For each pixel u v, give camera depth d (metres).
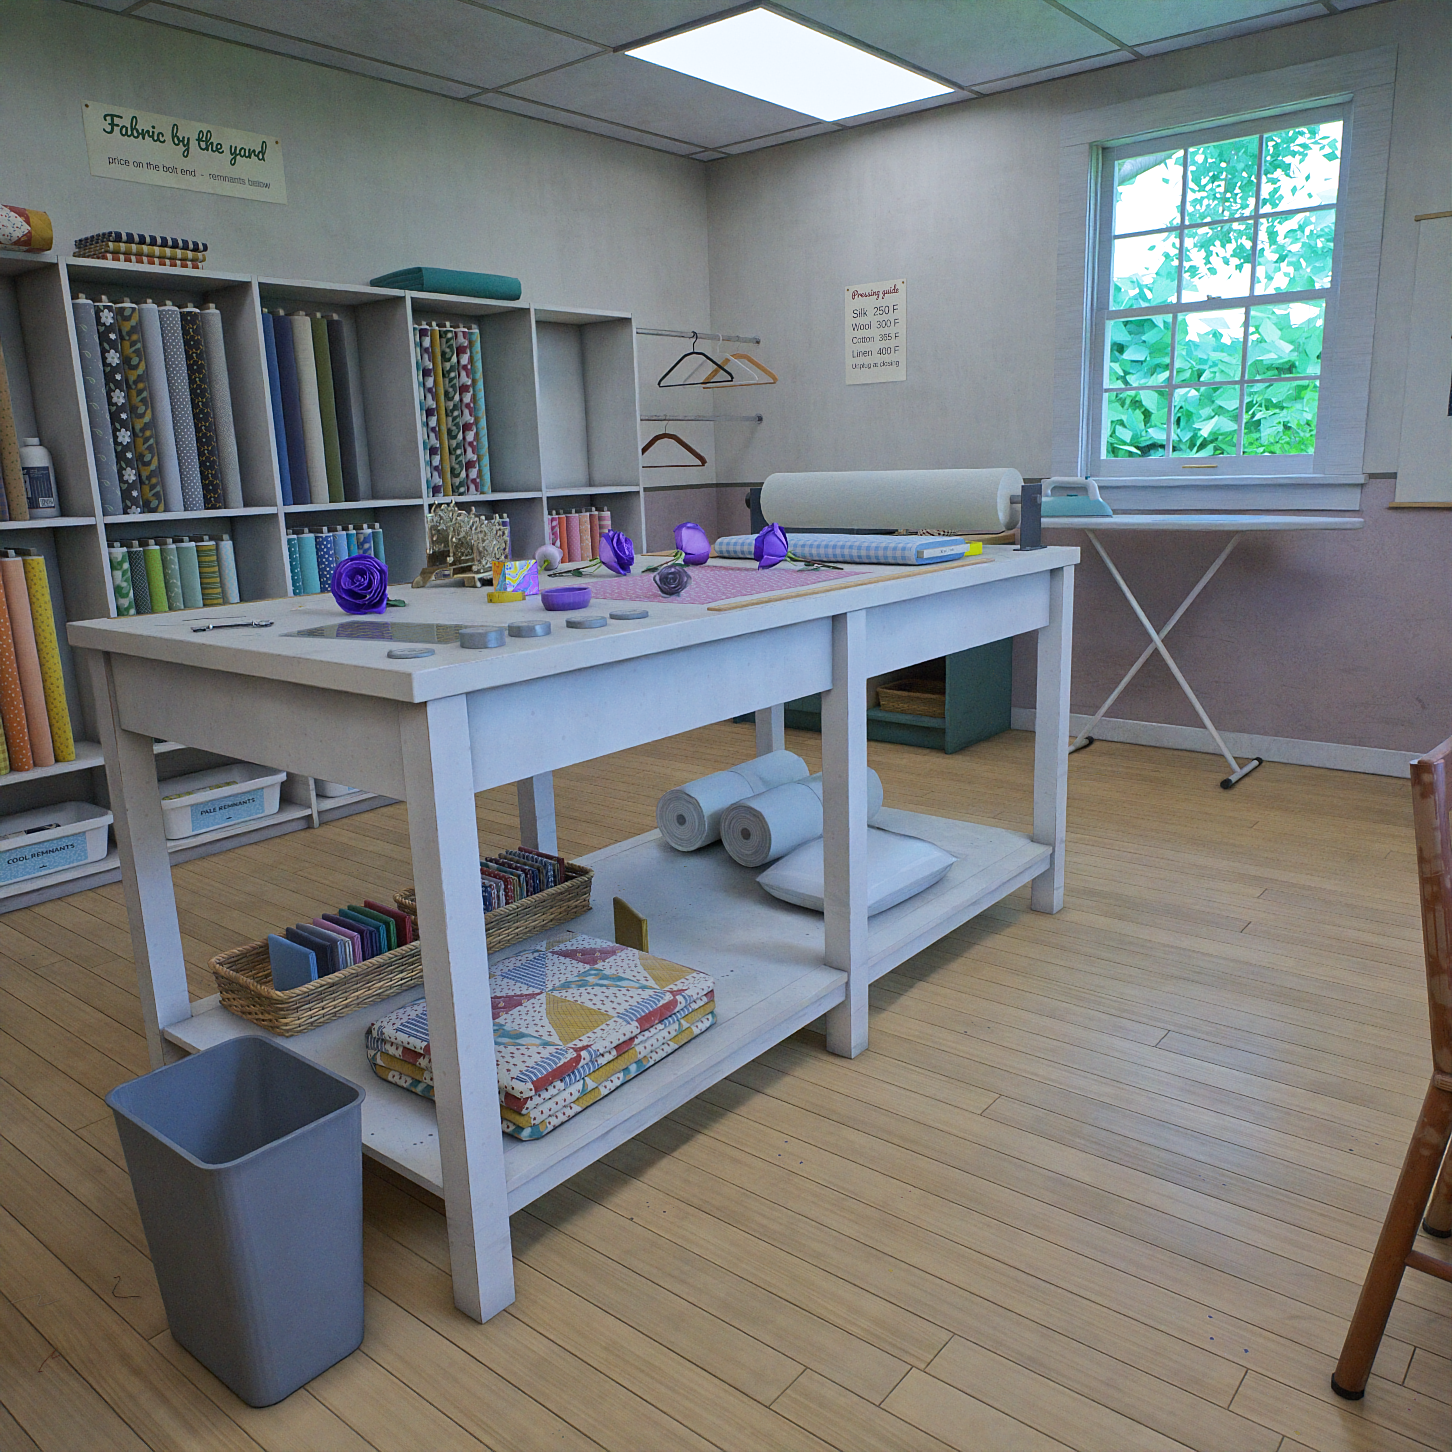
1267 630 4.242
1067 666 2.854
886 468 5.096
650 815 3.903
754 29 3.703
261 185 3.814
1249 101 3.943
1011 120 4.472
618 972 2.038
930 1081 2.201
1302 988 2.523
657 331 4.879
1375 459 3.926
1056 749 2.871
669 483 5.452
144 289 3.557
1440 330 3.722
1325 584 4.094
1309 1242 1.726
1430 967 1.309
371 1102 1.844
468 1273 1.611
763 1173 1.936
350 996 2.141
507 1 3.438
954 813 3.817
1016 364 4.642
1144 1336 1.555
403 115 4.181
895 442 5.045
